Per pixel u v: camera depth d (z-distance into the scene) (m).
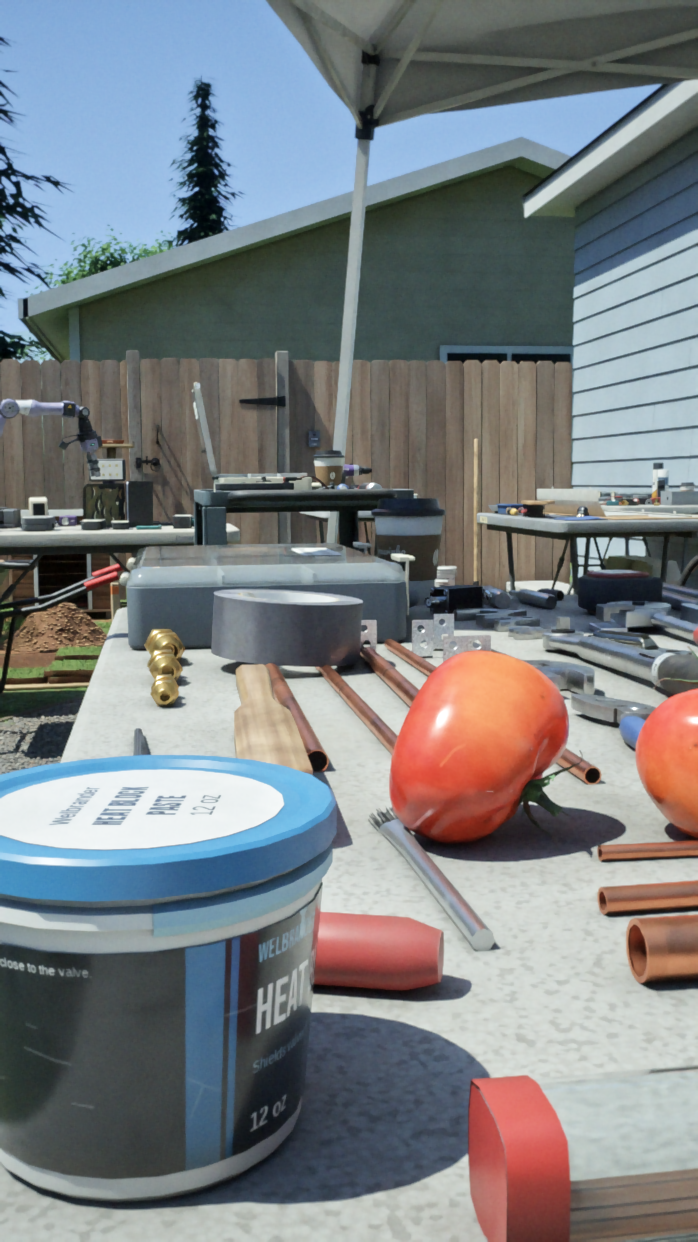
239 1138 0.255
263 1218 0.246
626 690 0.859
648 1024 0.332
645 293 7.836
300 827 0.253
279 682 0.835
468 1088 0.298
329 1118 0.285
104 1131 0.244
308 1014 0.276
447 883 0.429
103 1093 0.243
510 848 0.493
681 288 7.309
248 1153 0.258
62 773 0.306
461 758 0.469
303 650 0.923
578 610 1.388
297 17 2.672
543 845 0.497
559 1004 0.346
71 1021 0.240
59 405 4.014
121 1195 0.248
